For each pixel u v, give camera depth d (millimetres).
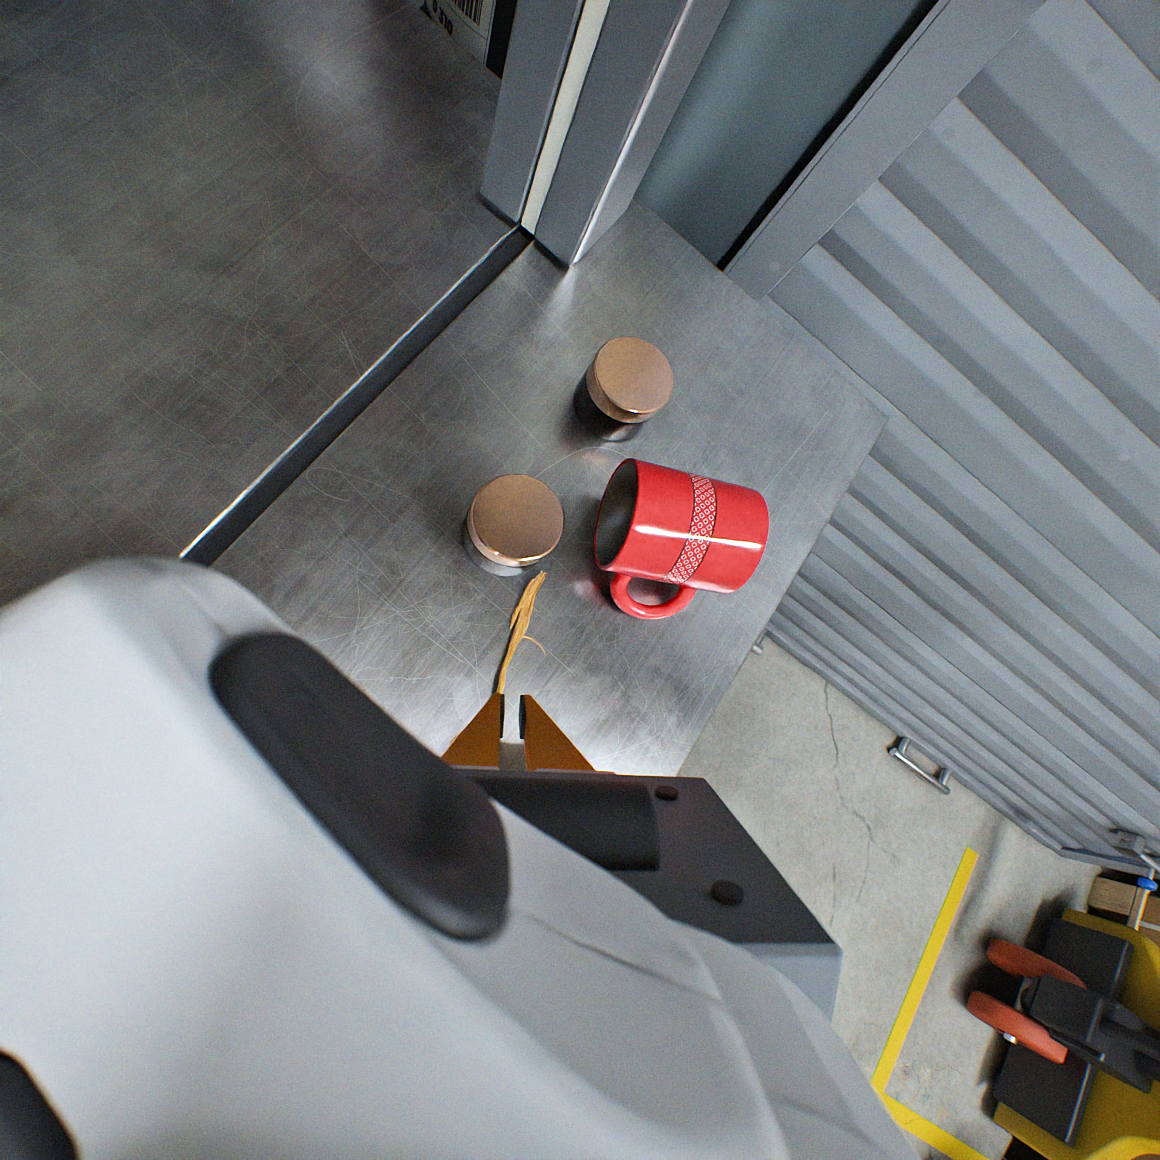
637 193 760
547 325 465
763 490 501
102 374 369
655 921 61
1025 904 1518
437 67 471
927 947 1413
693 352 502
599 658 436
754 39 566
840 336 708
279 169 421
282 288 409
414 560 407
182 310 388
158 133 400
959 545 876
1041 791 1363
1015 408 669
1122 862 1408
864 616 1147
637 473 382
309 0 447
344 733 53
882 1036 1344
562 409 458
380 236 436
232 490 380
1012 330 605
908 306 639
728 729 1347
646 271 500
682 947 59
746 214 708
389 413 418
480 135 473
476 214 461
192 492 373
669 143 688
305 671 54
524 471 441
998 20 414
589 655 434
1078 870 1587
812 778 1392
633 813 127
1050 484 722
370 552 400
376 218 437
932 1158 1335
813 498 515
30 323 361
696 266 516
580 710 426
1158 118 434
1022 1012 1345
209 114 412
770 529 497
